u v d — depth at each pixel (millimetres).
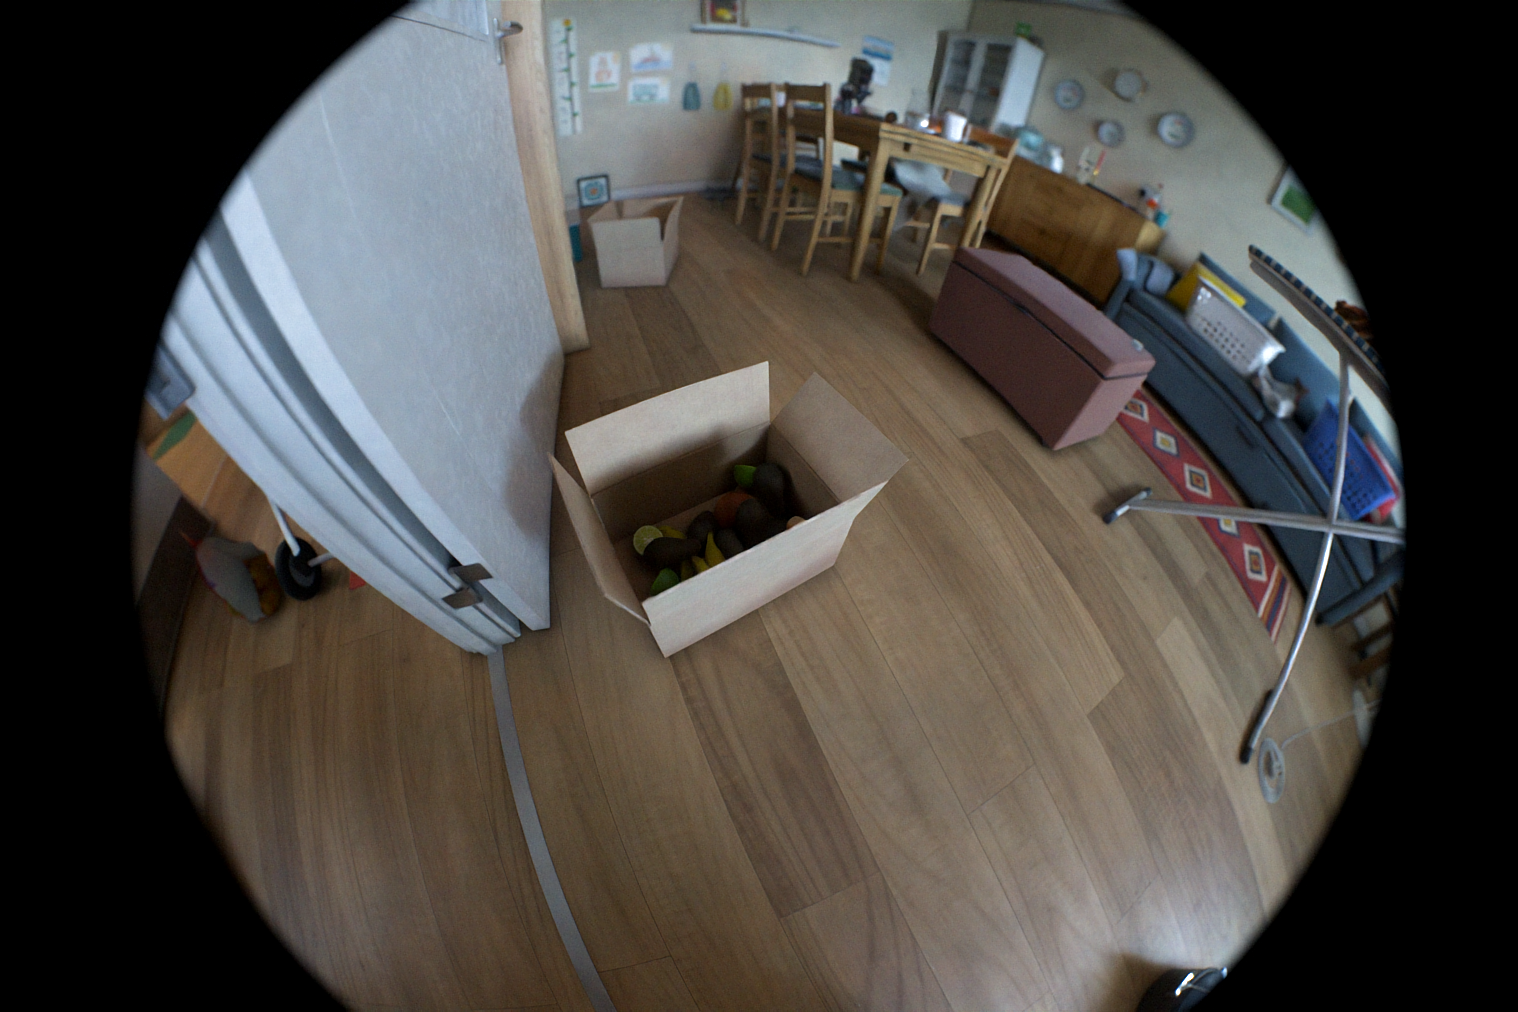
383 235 262
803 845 580
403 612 721
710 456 835
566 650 734
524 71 508
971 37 1609
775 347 1332
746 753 665
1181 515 1111
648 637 767
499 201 590
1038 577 910
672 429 735
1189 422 1416
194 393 131
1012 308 1087
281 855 339
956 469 1084
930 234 1697
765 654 769
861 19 1669
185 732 356
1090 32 1015
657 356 1261
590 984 396
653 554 769
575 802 583
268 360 182
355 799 481
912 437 1137
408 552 433
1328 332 318
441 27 199
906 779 650
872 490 598
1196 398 1338
